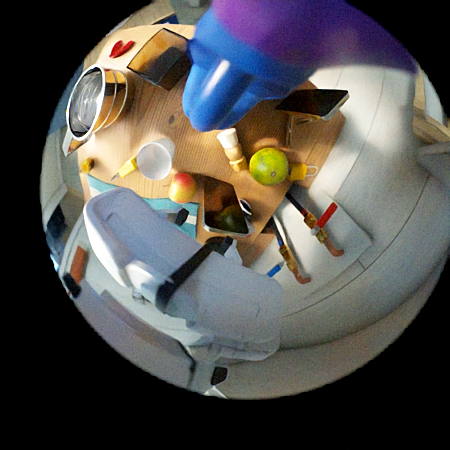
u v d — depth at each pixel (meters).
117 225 0.068
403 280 0.080
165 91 0.169
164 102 0.180
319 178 0.374
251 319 0.066
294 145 0.304
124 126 0.169
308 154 0.328
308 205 0.391
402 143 0.144
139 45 0.077
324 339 0.151
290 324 0.272
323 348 0.111
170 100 0.182
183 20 0.332
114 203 0.077
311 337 0.186
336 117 0.287
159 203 0.278
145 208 0.103
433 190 0.065
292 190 0.469
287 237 0.407
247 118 0.244
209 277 0.086
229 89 0.052
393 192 0.167
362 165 0.250
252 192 0.344
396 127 0.154
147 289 0.052
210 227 0.170
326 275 0.248
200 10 0.292
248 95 0.118
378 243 0.175
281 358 0.142
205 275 0.086
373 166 0.221
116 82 0.077
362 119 0.249
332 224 0.283
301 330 0.228
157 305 0.053
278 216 0.503
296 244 0.366
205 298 0.070
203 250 0.105
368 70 0.186
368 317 0.103
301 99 0.187
